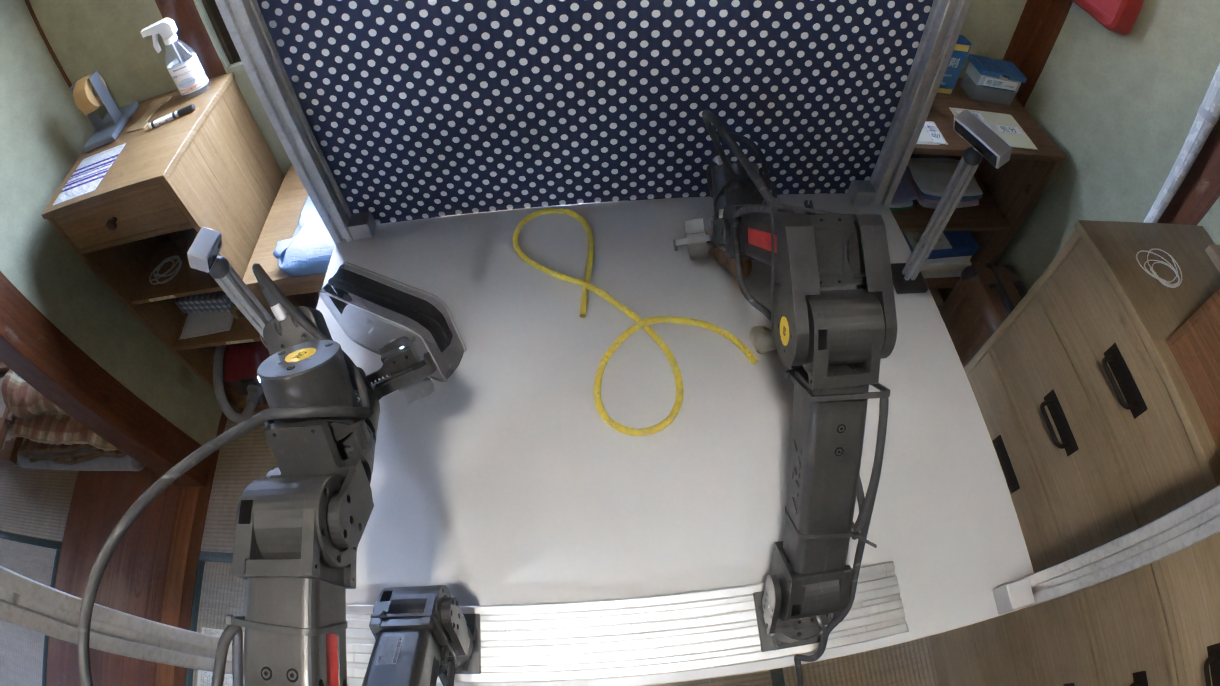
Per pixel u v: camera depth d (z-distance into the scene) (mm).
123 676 1208
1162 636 570
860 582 610
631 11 700
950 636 1220
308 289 1230
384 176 898
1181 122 797
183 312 1433
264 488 306
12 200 833
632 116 852
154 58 1018
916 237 1540
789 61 778
